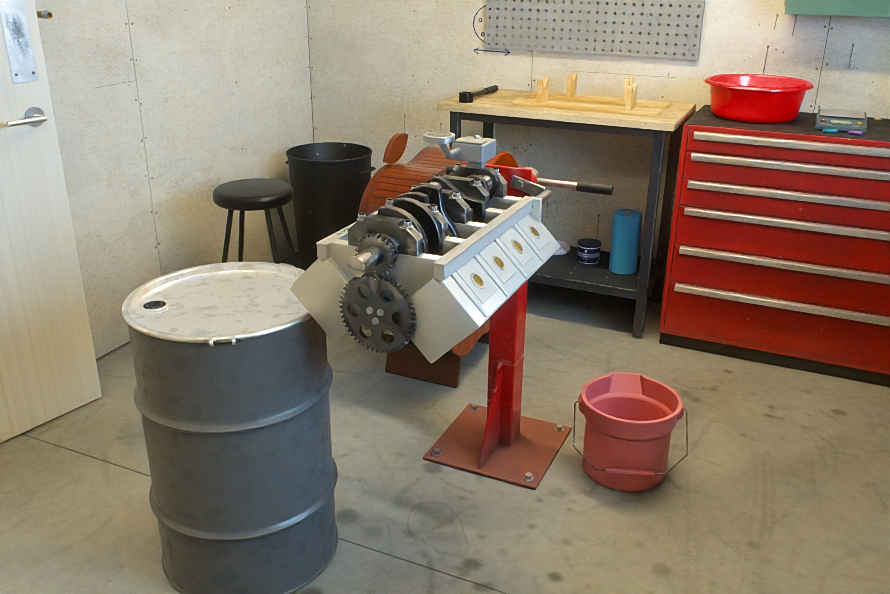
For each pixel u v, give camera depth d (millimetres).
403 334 1721
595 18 3510
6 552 2198
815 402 2982
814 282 3059
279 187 3296
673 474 2559
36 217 2600
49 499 2412
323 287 1788
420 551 2217
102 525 2305
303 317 1845
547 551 2222
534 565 2171
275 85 3974
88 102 2984
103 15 2980
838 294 3037
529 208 2079
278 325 1800
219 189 3260
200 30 3445
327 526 2136
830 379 3147
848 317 3025
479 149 2021
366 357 3281
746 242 3113
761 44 3296
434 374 3081
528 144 3861
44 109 2542
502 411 2636
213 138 3632
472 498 2436
